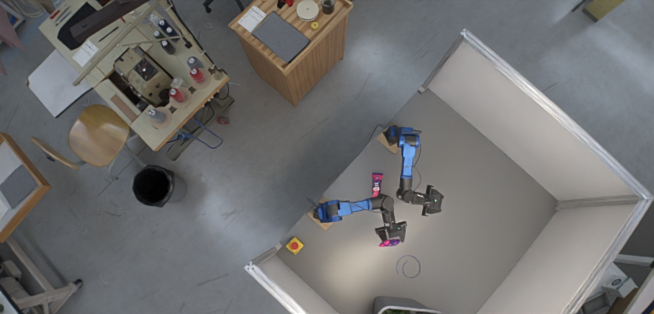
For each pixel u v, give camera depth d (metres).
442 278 2.020
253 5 2.269
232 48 3.031
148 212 2.823
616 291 2.302
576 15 3.090
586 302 2.387
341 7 2.267
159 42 2.165
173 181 2.493
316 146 2.904
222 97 2.772
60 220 2.810
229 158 2.889
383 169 2.113
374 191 2.065
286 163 2.883
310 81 2.753
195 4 3.094
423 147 2.133
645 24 3.086
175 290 2.733
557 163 1.796
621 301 2.365
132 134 2.918
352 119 2.938
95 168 2.875
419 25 3.064
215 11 3.083
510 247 2.045
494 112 1.870
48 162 2.882
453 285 2.014
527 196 2.089
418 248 2.045
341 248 2.045
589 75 3.002
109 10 1.915
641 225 2.800
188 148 2.901
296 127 2.928
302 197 2.843
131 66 2.017
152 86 2.055
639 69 3.015
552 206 2.080
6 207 2.326
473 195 2.090
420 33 3.053
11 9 2.847
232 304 2.719
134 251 2.777
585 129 2.929
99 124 2.451
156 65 2.061
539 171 1.993
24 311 2.219
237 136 2.916
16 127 2.929
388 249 2.044
